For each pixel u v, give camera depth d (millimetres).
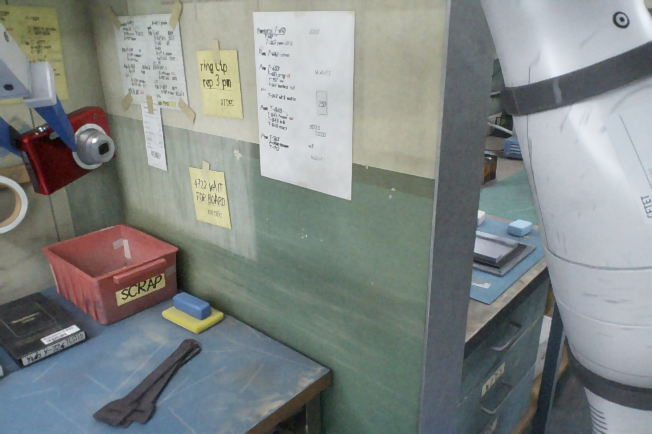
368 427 718
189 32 733
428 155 530
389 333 639
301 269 717
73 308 887
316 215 666
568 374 1945
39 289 949
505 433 1391
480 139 579
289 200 693
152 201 944
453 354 669
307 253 699
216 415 640
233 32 672
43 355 749
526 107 235
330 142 613
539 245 1147
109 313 827
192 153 814
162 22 766
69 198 952
